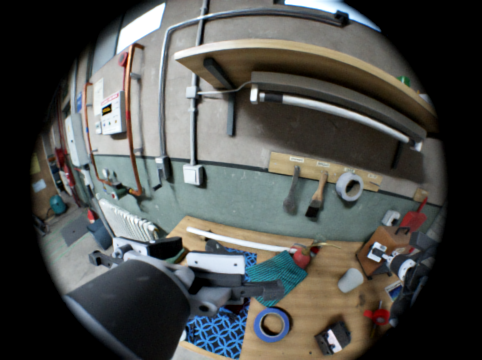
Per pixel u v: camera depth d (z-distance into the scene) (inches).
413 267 3.83
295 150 18.73
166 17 10.79
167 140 22.77
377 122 8.46
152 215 34.41
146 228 30.59
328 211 21.51
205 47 6.90
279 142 18.82
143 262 2.02
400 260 5.20
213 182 24.37
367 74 5.17
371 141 14.46
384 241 12.47
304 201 21.86
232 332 9.38
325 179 17.09
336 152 17.10
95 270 30.66
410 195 14.60
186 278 2.25
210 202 26.55
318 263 18.76
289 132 17.83
